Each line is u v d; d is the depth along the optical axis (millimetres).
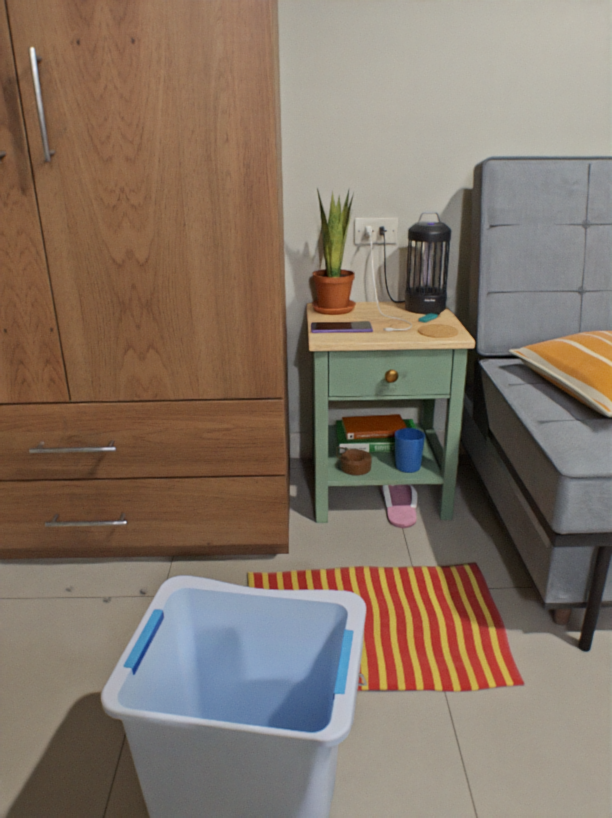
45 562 1660
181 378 1431
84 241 1308
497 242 1653
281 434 1490
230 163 1254
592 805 1050
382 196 1831
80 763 1135
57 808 1058
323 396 1654
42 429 1474
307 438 2124
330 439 1983
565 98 1734
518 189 1625
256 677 1085
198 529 1590
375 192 1826
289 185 1814
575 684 1280
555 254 1658
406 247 1889
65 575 1612
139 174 1258
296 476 2043
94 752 1156
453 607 1483
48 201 1275
